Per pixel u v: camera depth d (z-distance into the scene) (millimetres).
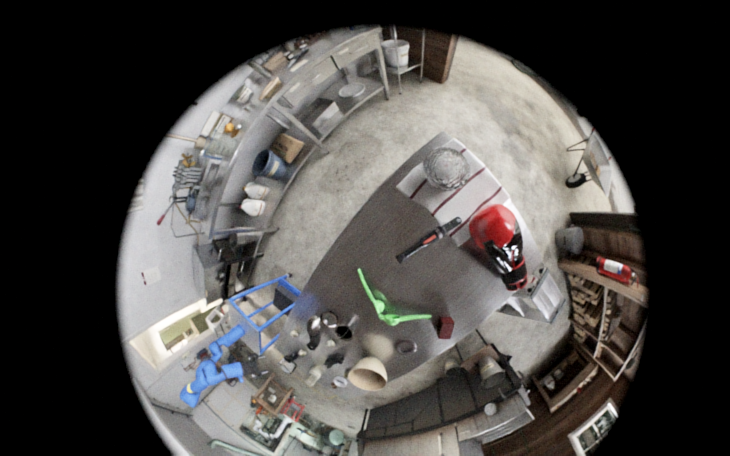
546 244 974
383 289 538
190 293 922
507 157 756
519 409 677
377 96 684
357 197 1176
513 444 1073
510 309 977
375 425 1850
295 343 733
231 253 1091
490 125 637
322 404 2735
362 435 1796
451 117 706
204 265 747
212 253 875
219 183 415
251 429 2765
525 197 872
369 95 571
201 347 1445
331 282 558
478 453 825
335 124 738
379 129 881
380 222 456
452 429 1040
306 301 610
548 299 523
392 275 514
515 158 730
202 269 734
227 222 1049
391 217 445
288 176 954
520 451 845
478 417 948
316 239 1369
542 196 796
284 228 1366
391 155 987
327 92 542
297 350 755
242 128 271
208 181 402
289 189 1196
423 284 510
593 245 487
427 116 751
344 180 1125
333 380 767
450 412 1233
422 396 1761
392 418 1770
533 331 1356
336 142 968
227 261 999
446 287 501
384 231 465
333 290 569
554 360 1469
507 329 1409
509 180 857
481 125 669
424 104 681
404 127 845
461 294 501
